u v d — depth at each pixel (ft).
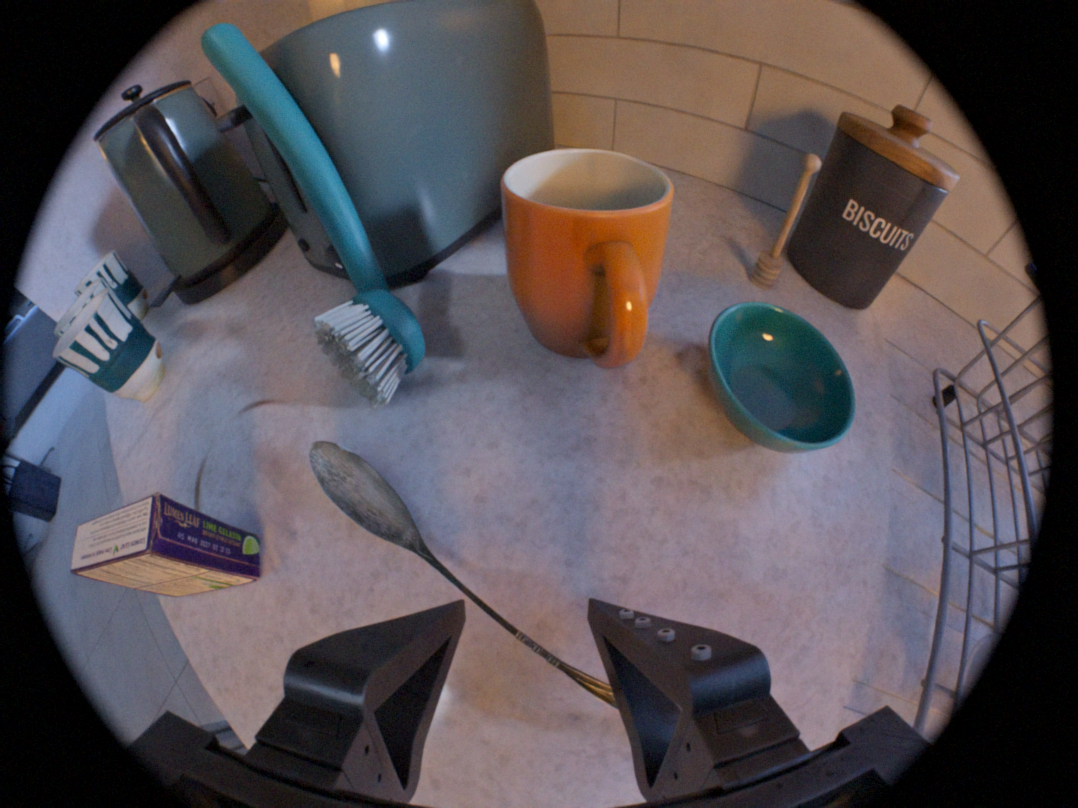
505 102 0.686
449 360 0.683
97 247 0.822
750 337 0.599
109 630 2.521
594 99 1.027
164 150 0.472
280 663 0.401
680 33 0.668
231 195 0.827
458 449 0.585
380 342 0.524
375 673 0.180
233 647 0.406
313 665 0.171
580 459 0.562
